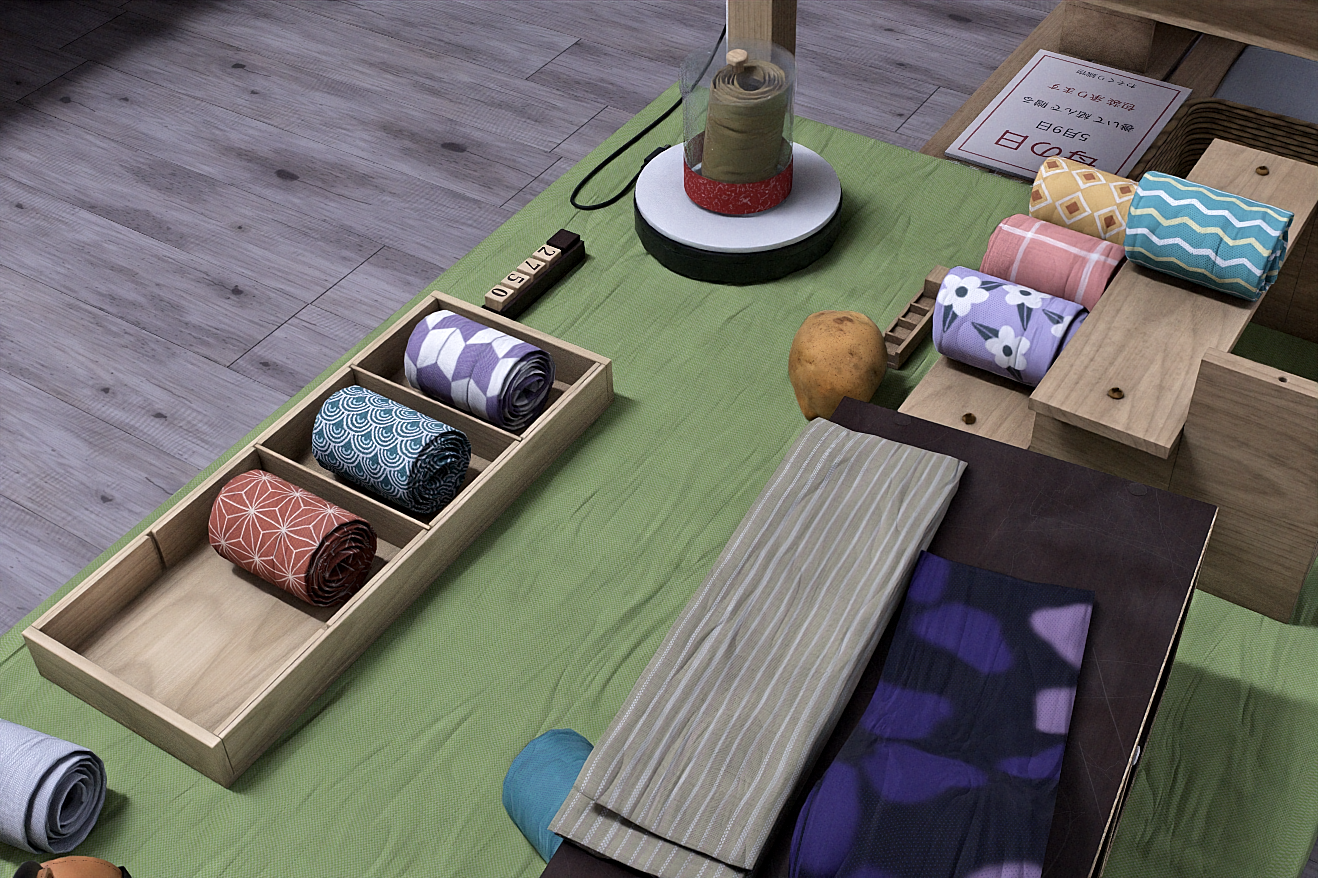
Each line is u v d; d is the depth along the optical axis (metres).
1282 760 0.964
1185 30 2.183
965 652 0.821
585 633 1.057
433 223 2.189
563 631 1.059
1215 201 1.071
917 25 2.563
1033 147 1.965
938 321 1.118
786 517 0.881
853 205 1.415
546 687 1.024
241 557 1.066
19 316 2.062
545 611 1.072
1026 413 1.108
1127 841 0.927
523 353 1.169
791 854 0.688
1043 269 1.150
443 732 1.000
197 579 1.095
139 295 2.087
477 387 1.169
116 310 2.065
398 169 2.293
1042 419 1.058
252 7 2.677
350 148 2.338
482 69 2.498
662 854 0.734
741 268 1.319
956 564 0.864
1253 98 2.026
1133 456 1.033
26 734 0.939
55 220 2.223
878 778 0.688
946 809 0.672
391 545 1.113
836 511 0.887
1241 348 1.254
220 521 1.067
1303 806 0.939
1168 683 1.012
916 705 0.793
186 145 2.359
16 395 1.944
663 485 1.159
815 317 1.193
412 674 1.035
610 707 1.011
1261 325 1.274
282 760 0.988
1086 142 1.971
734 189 1.319
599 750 0.759
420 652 1.049
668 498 1.149
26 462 1.853
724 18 2.599
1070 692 0.798
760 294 1.324
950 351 1.128
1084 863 0.733
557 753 0.909
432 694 1.023
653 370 1.255
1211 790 0.951
